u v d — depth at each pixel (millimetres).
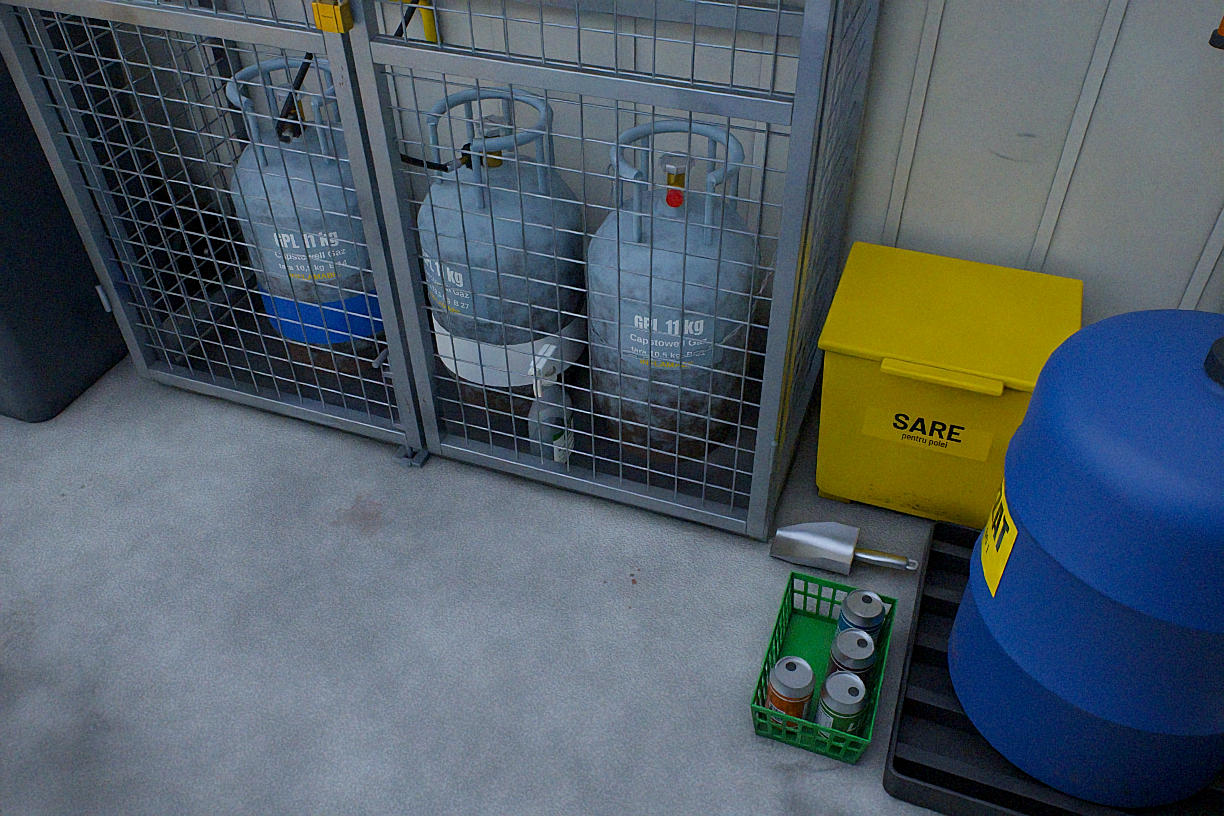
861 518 1841
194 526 1847
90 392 2127
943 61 1627
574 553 1788
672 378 1761
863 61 1633
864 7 1541
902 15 1604
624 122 1887
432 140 1751
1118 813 1381
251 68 1885
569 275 1869
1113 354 1199
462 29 1888
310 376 2139
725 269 1669
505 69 1337
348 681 1601
